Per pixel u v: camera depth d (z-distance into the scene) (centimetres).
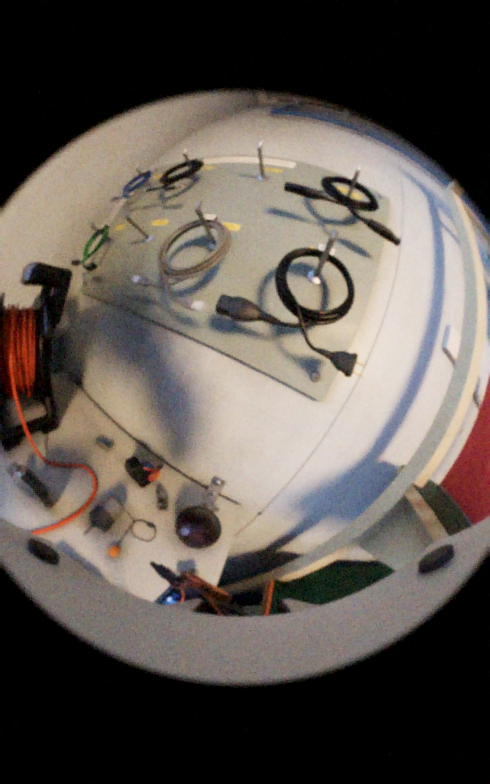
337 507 28.6
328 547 19.9
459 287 11.5
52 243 16.0
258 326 24.1
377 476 25.4
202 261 17.6
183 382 30.4
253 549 37.1
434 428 13.4
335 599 15.3
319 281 20.5
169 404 32.1
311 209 17.4
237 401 28.8
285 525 32.4
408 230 13.2
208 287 24.4
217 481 32.5
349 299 15.6
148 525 19.0
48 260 18.6
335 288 20.3
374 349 22.1
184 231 18.9
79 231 22.1
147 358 31.3
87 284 30.5
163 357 30.4
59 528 8.7
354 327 20.9
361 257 17.8
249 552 37.9
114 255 27.0
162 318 27.1
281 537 33.7
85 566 6.8
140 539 16.2
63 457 19.0
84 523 12.6
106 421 34.7
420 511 9.0
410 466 15.2
